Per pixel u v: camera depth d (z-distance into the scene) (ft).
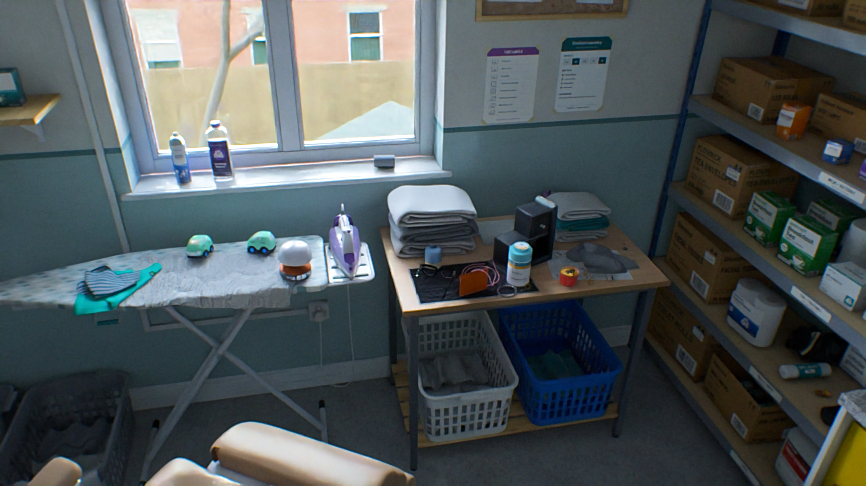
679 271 9.283
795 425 8.130
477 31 7.527
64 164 7.298
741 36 8.292
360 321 9.336
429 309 6.908
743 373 9.067
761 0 7.175
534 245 7.911
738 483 8.247
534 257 7.738
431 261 7.521
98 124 7.154
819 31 6.212
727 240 7.878
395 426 9.030
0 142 7.032
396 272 7.523
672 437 8.919
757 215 7.603
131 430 8.662
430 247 7.637
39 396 8.475
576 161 8.727
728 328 8.238
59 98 6.878
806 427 6.860
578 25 7.751
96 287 6.731
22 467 8.317
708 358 8.991
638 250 8.052
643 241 9.702
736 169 7.914
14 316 8.129
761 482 7.680
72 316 8.303
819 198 8.073
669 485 8.205
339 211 8.348
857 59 7.343
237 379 9.357
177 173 7.768
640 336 7.963
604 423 9.134
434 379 9.198
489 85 7.894
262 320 8.963
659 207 9.324
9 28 6.495
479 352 9.605
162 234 7.988
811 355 7.731
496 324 9.926
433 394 8.972
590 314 10.242
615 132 8.624
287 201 8.119
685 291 8.975
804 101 7.380
